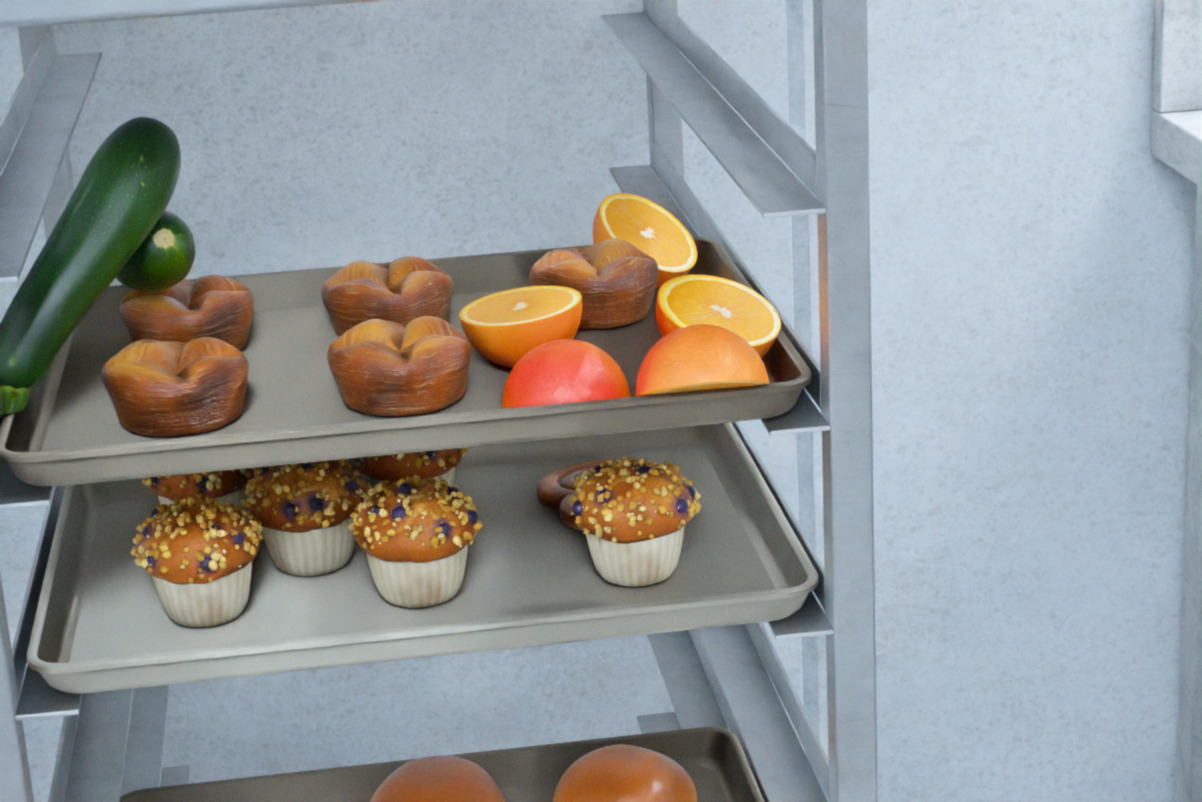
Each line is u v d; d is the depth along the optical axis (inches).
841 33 48.69
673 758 68.07
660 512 54.38
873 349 80.72
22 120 62.10
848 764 54.37
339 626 54.44
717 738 68.09
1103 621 85.20
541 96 76.51
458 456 59.75
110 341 59.85
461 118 76.45
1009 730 86.24
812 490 82.20
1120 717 86.59
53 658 53.04
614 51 76.30
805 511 82.43
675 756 68.10
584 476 55.89
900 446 82.03
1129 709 86.53
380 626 54.32
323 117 75.93
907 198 79.08
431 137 76.55
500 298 56.57
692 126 58.13
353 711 82.98
